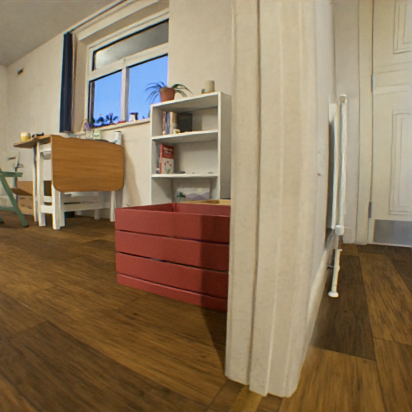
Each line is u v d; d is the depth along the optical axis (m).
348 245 1.499
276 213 0.366
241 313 0.416
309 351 0.510
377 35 1.386
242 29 0.380
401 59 1.338
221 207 1.077
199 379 0.435
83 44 2.879
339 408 0.360
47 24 2.794
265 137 0.366
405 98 1.345
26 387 0.390
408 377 0.418
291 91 0.352
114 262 1.147
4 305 0.668
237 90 0.393
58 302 0.716
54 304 0.701
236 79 0.392
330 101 0.984
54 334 0.551
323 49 0.705
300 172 0.356
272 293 0.376
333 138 0.894
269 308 0.379
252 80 0.379
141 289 0.846
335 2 1.480
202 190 2.036
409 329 0.569
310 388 0.404
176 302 0.762
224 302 0.704
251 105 0.384
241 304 0.415
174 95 1.938
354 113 1.491
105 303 0.733
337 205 0.839
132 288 0.858
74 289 0.820
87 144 2.087
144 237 0.822
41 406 0.356
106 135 2.613
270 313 0.379
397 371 0.433
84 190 2.079
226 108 1.720
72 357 0.476
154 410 0.362
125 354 0.500
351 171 1.529
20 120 3.634
